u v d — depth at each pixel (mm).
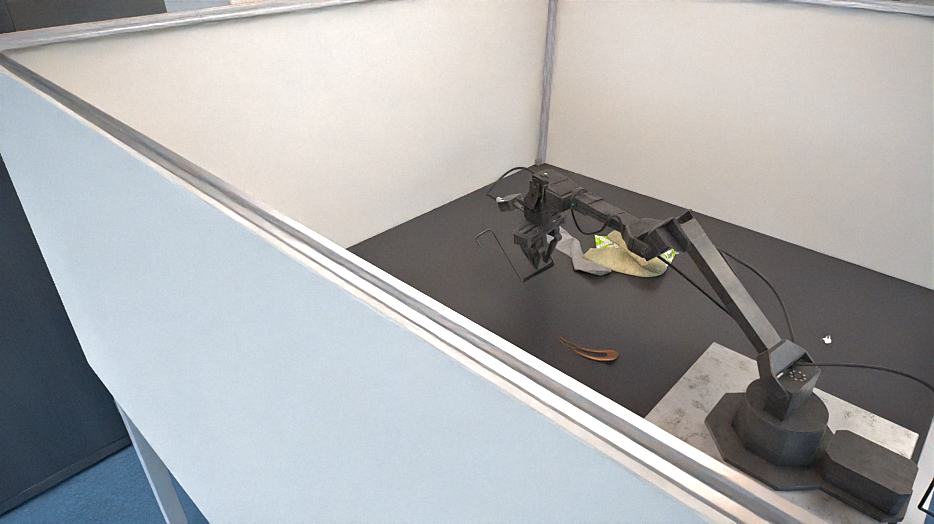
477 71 1685
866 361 1177
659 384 1121
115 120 523
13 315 1698
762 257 1526
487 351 261
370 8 1349
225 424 566
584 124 1907
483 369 244
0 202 1577
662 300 1359
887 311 1323
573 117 1925
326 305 313
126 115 1054
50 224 847
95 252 692
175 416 730
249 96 1212
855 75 1347
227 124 1199
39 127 652
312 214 1439
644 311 1322
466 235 1621
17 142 787
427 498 318
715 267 959
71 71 968
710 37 1537
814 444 904
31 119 666
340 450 380
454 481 289
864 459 879
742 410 961
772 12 1416
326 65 1319
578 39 1806
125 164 473
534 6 1765
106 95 1019
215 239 393
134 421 1012
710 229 1657
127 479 2023
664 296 1373
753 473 914
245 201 382
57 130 595
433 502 314
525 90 1879
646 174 1820
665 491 193
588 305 1341
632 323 1284
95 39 976
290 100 1284
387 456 333
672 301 1355
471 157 1803
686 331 1260
